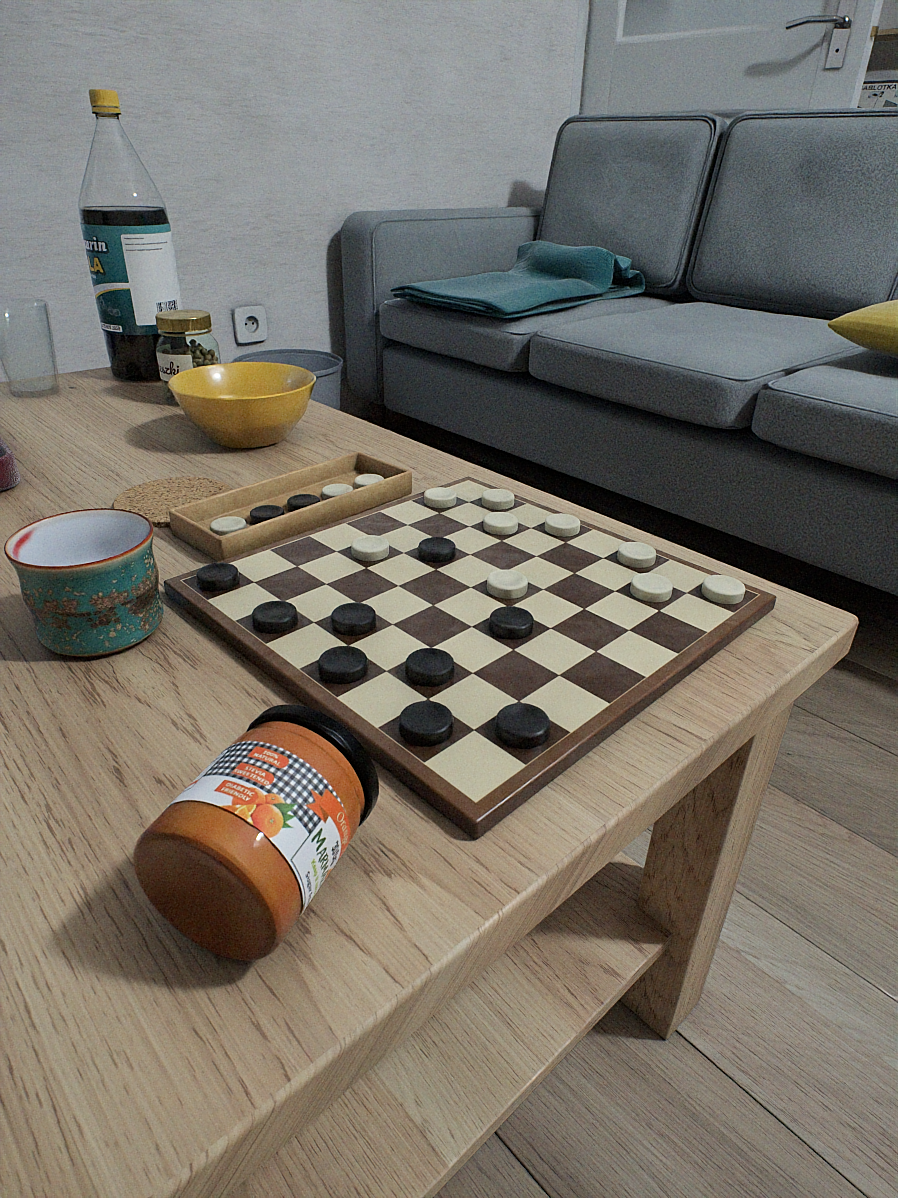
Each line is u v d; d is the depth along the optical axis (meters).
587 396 1.558
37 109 1.422
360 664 0.422
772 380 1.278
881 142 1.474
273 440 0.786
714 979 0.766
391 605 0.494
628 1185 0.609
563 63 2.222
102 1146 0.232
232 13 1.583
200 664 0.452
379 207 1.992
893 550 1.162
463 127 2.073
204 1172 0.231
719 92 2.034
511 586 0.504
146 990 0.276
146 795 0.359
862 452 1.121
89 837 0.337
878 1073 0.690
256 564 0.539
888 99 2.974
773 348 1.344
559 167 2.010
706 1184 0.611
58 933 0.295
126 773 0.372
